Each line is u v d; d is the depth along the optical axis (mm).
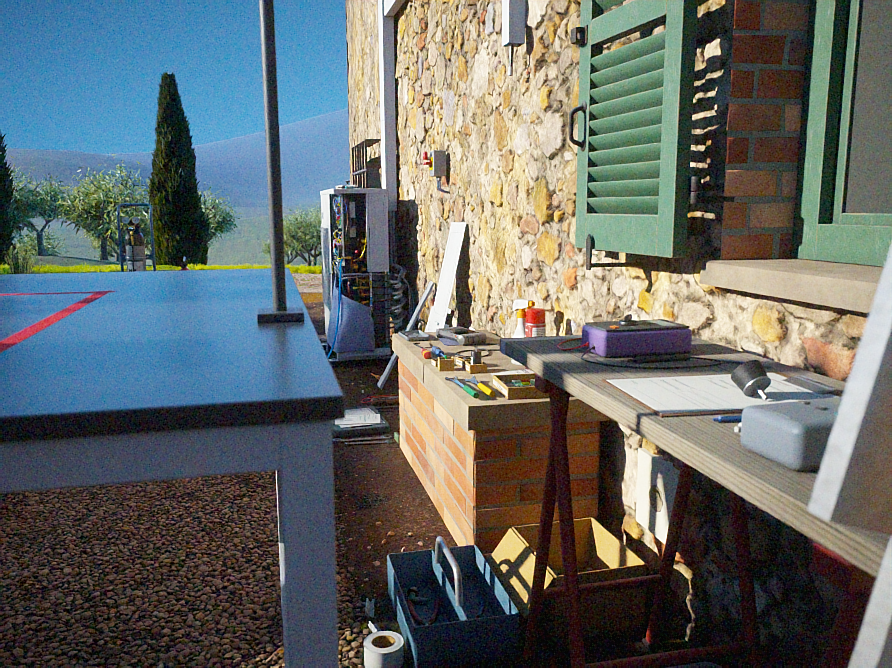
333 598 650
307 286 10105
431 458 2735
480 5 3341
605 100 1924
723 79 1646
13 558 2356
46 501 2812
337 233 5067
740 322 1637
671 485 1897
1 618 2017
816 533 744
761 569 1610
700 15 1730
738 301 1629
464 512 2295
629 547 2175
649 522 2016
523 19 2753
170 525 2572
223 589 2161
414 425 3029
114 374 698
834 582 724
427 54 4404
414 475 3025
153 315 1072
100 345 844
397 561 2106
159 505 2757
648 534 2091
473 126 3554
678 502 1683
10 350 818
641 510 2056
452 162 3933
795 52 1623
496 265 3299
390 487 2902
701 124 1749
